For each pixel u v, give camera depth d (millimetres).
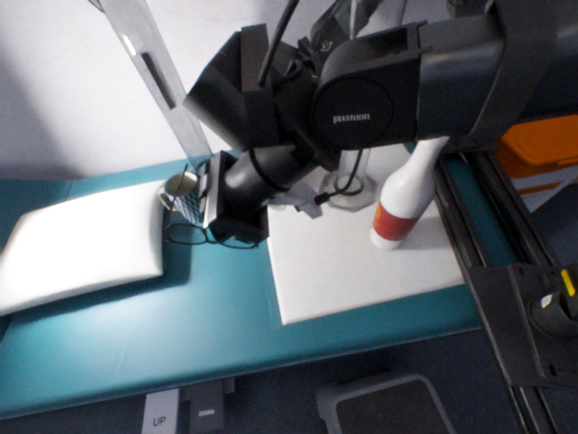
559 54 113
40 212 640
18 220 691
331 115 172
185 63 660
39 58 603
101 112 730
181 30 601
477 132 150
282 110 170
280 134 210
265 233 280
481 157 606
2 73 616
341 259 542
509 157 759
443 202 557
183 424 856
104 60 627
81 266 521
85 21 561
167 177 758
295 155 217
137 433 857
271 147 217
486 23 132
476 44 123
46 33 567
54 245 550
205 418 743
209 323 499
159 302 536
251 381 904
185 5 565
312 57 501
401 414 637
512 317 403
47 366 489
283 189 250
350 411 652
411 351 899
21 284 521
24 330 536
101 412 904
